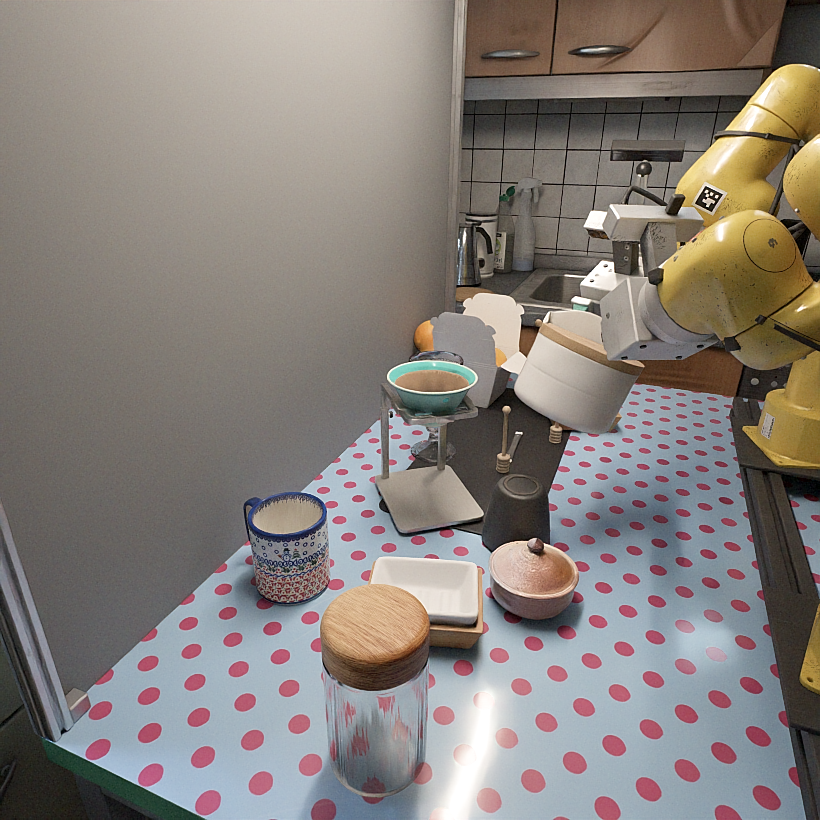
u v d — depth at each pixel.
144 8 0.501
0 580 0.443
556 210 1.956
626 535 0.791
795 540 0.717
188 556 0.670
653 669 0.591
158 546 0.623
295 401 0.829
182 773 0.492
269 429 0.780
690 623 0.648
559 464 0.964
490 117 1.923
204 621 0.647
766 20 1.339
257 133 0.662
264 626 0.640
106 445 0.539
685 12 1.385
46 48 0.431
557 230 1.978
